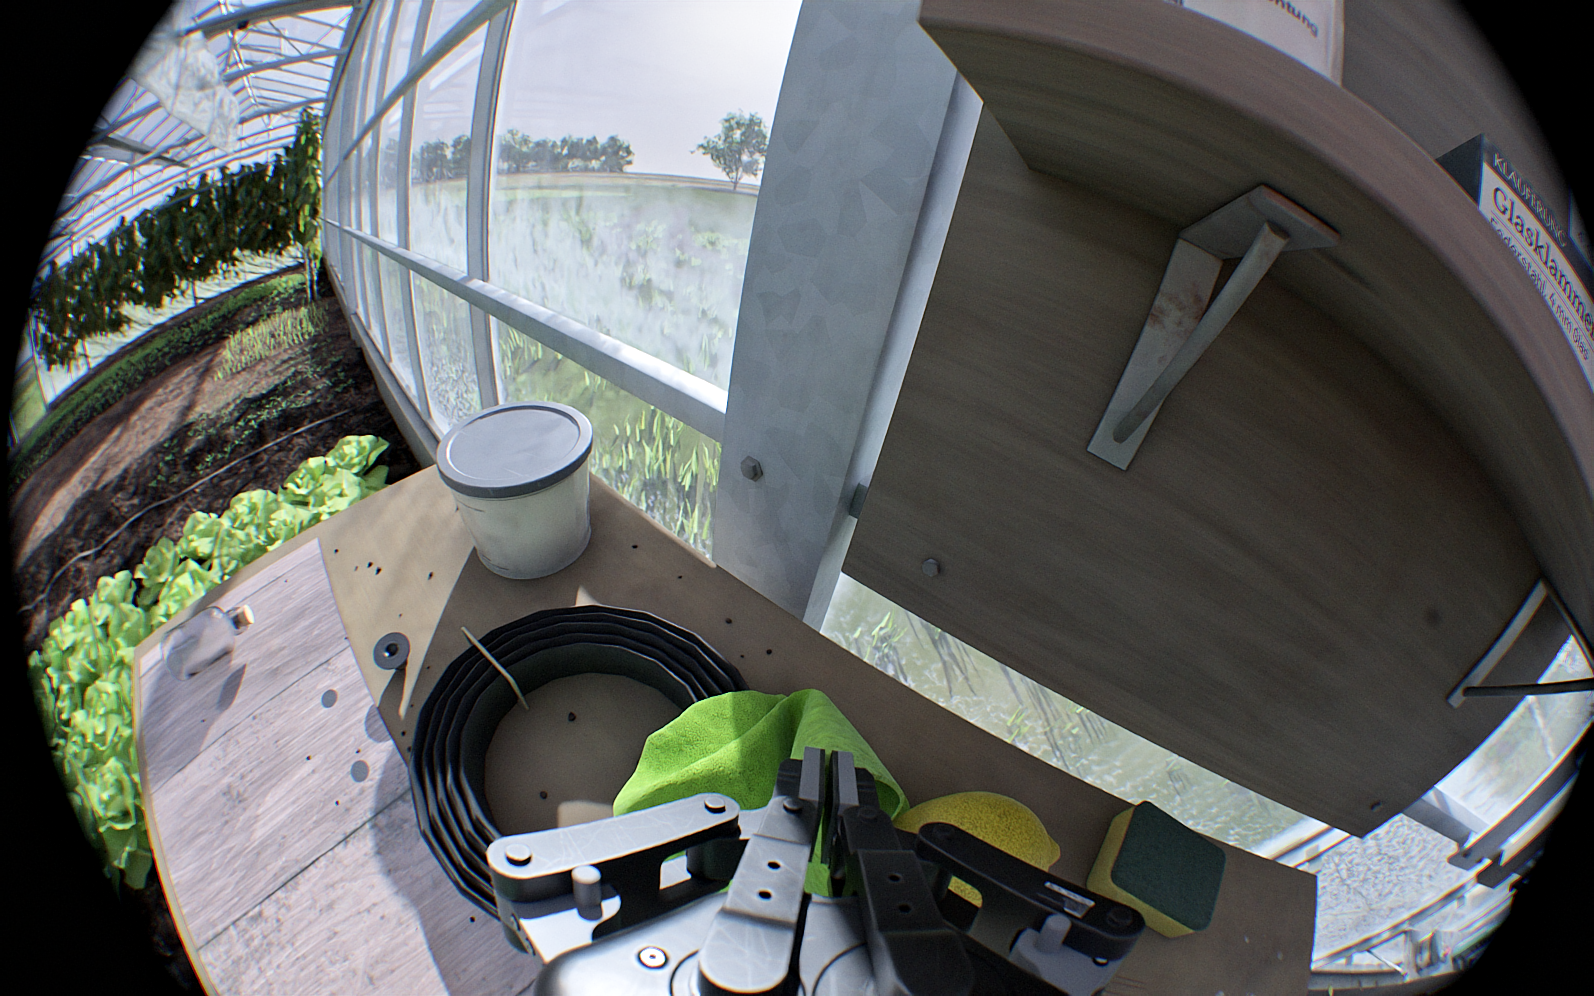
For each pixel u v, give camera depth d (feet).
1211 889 0.472
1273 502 0.535
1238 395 0.521
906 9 0.498
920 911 0.183
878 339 0.830
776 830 0.279
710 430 1.296
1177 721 0.772
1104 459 0.684
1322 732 0.540
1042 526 0.807
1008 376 0.734
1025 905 0.202
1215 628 0.665
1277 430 0.497
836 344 0.879
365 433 4.856
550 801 0.603
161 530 1.825
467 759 0.538
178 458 2.458
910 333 0.914
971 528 0.893
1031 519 0.814
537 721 0.717
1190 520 0.639
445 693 0.601
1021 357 0.708
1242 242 0.318
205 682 0.344
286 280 11.216
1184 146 0.211
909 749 0.849
